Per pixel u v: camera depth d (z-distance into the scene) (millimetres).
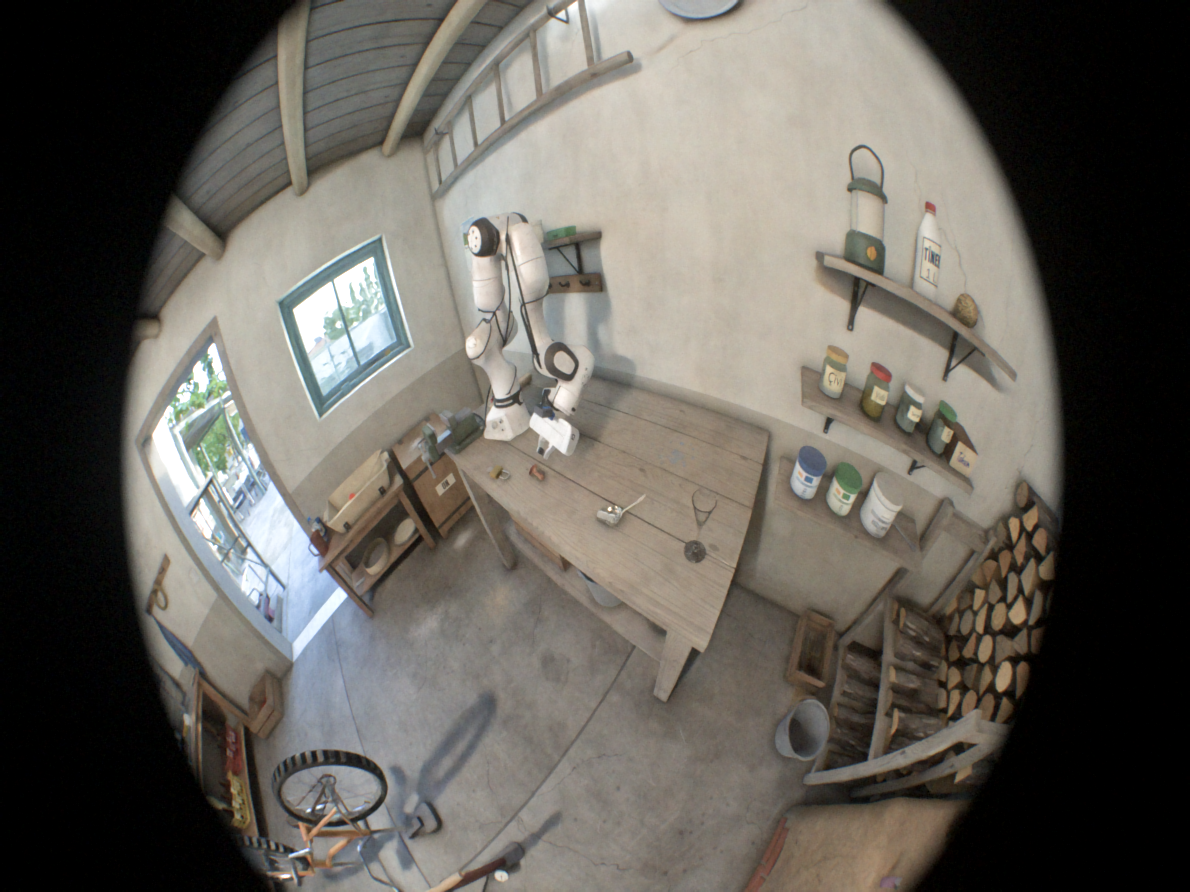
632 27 356
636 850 575
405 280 1503
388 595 1574
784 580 1102
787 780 596
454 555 1792
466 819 665
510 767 876
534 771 865
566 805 751
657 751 878
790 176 427
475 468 980
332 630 1323
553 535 723
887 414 457
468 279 1629
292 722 684
